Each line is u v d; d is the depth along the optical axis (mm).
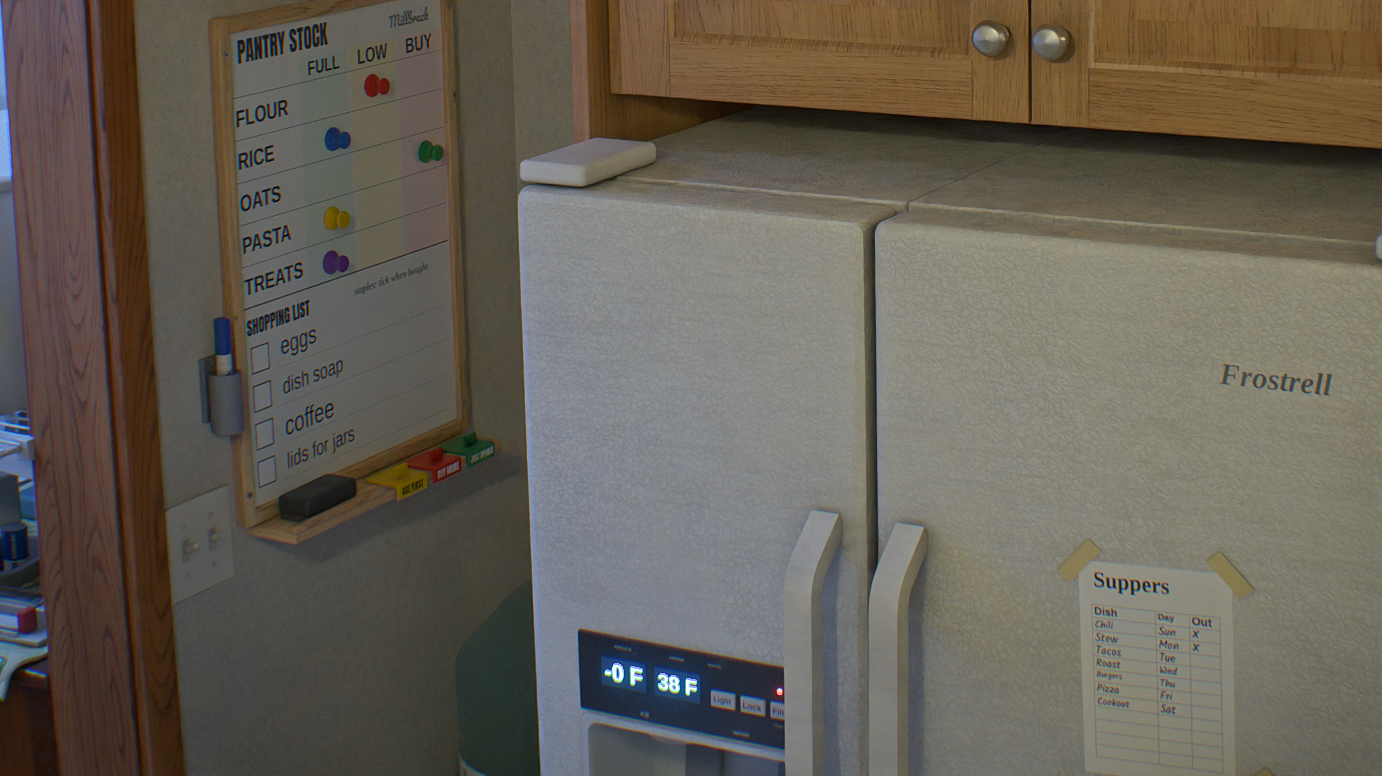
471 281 3334
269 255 2949
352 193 3084
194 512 2854
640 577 2417
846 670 2323
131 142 2725
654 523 2401
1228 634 2140
